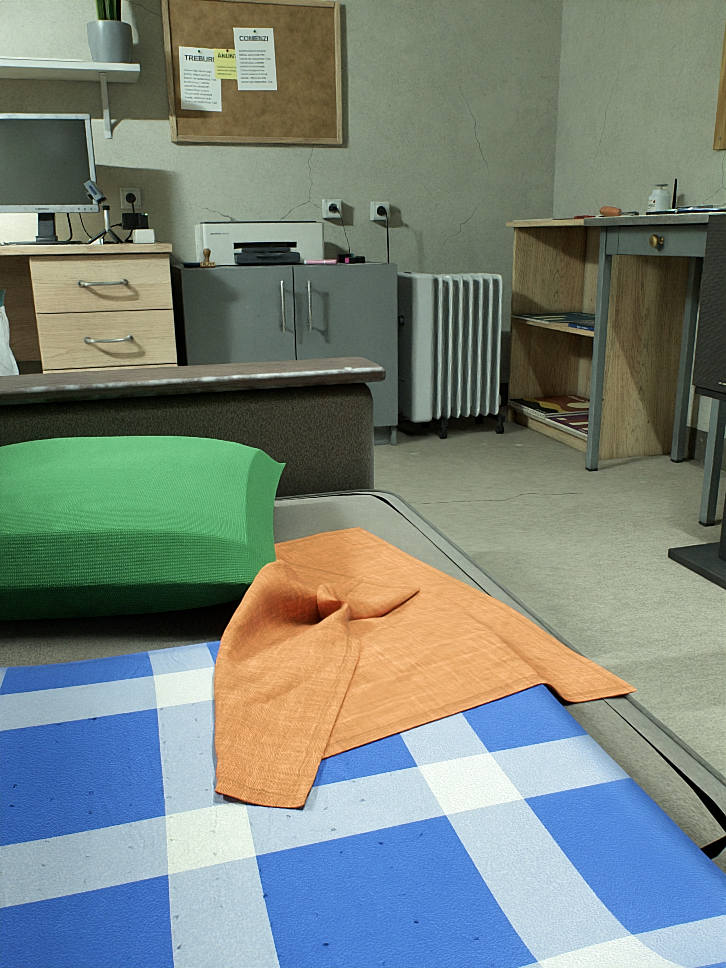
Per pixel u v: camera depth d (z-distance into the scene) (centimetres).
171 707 58.0
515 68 344.4
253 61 314.3
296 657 63.4
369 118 333.4
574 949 37.4
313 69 321.1
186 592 71.8
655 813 46.8
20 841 45.7
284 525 100.1
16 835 46.2
